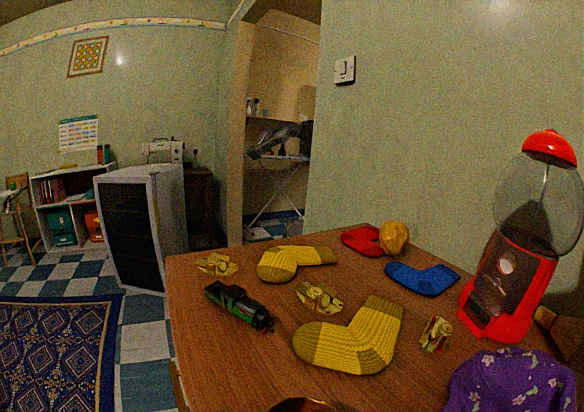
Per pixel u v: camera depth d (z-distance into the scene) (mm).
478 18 184
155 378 689
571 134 107
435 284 264
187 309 214
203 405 112
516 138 213
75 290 1033
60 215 1310
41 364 395
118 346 782
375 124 501
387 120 467
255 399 125
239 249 365
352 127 573
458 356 147
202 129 2103
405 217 460
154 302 1193
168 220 1235
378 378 144
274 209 2900
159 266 1163
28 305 662
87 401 398
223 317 213
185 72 1781
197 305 224
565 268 132
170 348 889
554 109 126
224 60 1793
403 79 399
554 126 136
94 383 508
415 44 340
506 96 207
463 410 83
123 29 1219
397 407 111
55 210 1328
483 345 149
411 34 338
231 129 1708
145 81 1604
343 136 609
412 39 341
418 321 211
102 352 697
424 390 121
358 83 521
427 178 399
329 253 349
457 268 326
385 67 432
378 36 418
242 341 185
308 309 238
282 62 2251
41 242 1359
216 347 172
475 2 167
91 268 1330
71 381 439
